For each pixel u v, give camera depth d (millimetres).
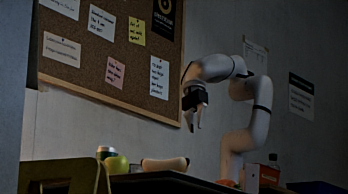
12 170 1353
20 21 1382
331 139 4654
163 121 3595
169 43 3667
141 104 3512
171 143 3654
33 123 3110
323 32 4673
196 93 2982
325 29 4692
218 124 3902
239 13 4085
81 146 3274
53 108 3184
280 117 4285
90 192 1634
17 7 1380
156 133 3588
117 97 3413
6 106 1352
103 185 1676
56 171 1704
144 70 3539
